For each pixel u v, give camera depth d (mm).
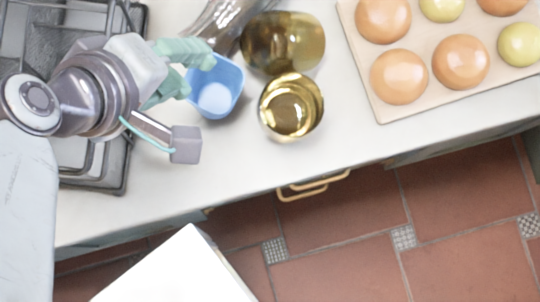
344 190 1834
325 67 947
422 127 943
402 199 1840
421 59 916
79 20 919
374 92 925
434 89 934
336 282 1802
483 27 949
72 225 901
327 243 1814
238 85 877
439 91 934
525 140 1857
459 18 949
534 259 1838
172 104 929
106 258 1779
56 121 505
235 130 929
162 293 999
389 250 1820
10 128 475
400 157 1563
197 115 929
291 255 1805
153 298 997
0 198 443
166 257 1006
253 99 936
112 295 995
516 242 1841
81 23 918
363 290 1803
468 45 908
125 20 781
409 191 1843
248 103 935
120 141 858
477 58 906
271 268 1798
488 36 948
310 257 1807
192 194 915
